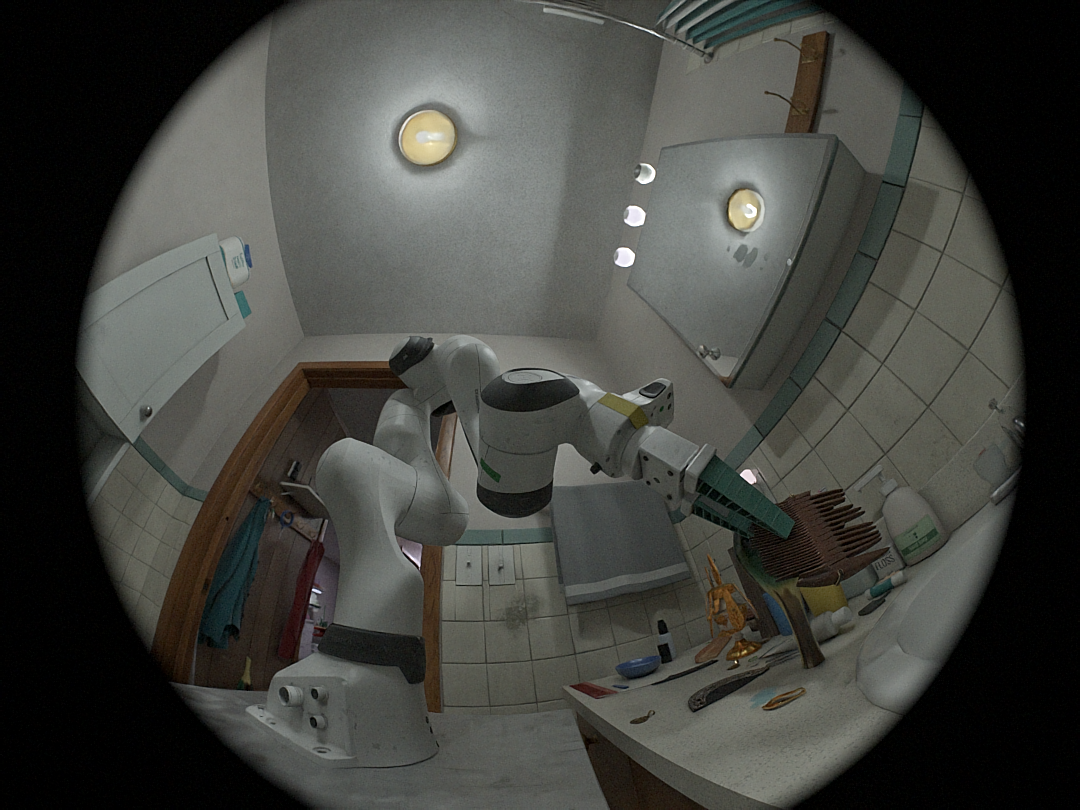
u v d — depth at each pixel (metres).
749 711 0.104
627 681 0.337
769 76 0.266
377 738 0.095
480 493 0.307
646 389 0.301
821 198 0.245
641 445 0.245
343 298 1.260
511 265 1.334
